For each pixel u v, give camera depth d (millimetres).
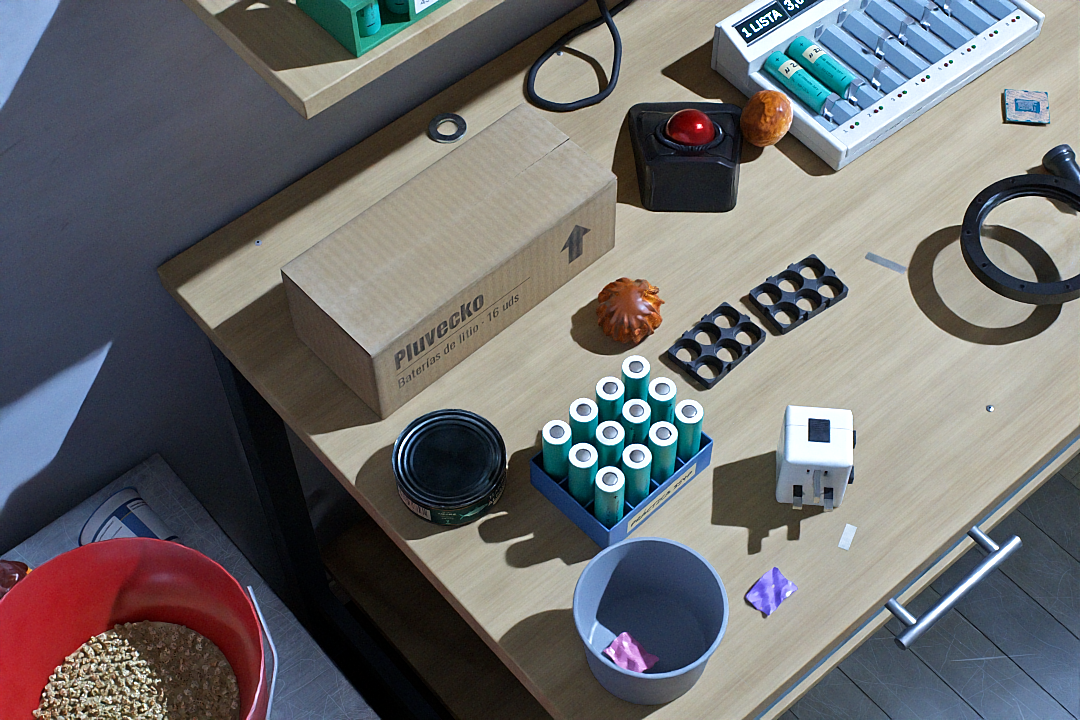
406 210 1247
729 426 1239
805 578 1165
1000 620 1967
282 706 1338
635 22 1488
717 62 1438
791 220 1353
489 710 1680
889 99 1393
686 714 1108
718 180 1342
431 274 1212
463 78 1452
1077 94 1429
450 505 1169
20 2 1073
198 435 1547
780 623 1145
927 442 1228
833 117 1392
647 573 1139
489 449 1196
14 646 1158
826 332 1288
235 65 1251
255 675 1122
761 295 1309
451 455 1194
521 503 1204
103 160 1221
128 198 1266
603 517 1156
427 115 1427
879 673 1930
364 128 1412
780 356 1275
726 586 1162
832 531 1186
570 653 1135
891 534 1184
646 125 1385
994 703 1907
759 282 1317
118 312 1348
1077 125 1408
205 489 1618
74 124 1177
